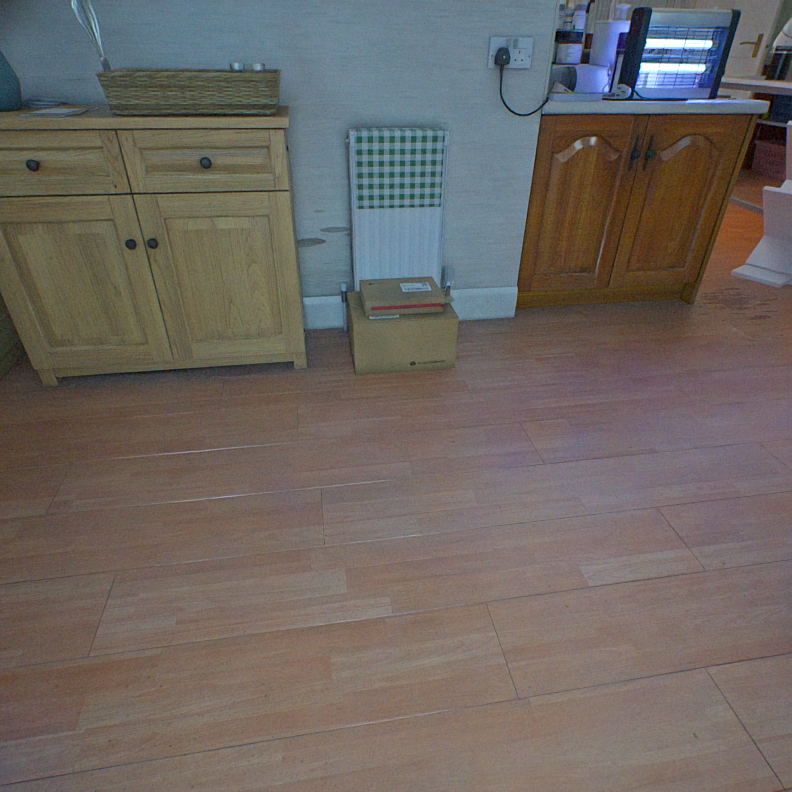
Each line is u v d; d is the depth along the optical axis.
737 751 0.879
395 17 1.649
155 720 0.907
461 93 1.795
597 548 1.232
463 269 2.144
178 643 1.023
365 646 1.024
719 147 2.050
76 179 1.444
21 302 1.596
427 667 0.991
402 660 1.001
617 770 0.853
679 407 1.724
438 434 1.587
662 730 0.904
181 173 1.484
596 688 0.962
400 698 0.943
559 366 1.937
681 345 2.087
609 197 2.096
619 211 2.126
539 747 0.880
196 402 1.711
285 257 1.651
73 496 1.350
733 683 0.973
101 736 0.885
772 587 1.149
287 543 1.232
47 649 1.010
